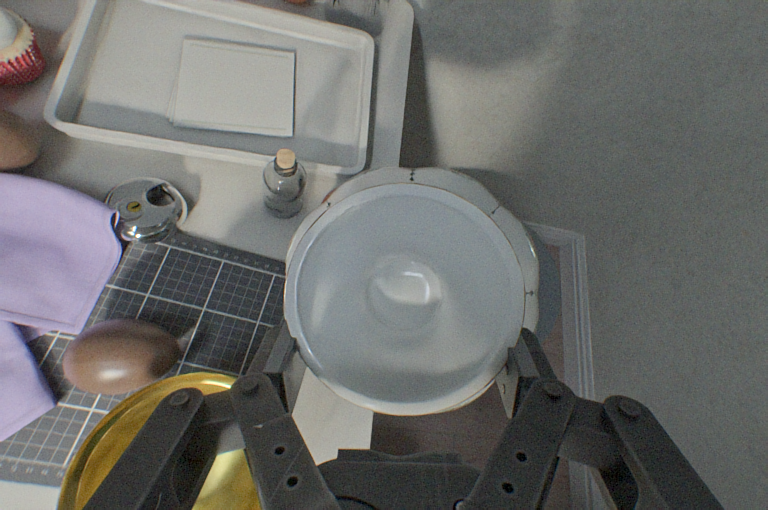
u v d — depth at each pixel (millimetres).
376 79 510
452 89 760
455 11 605
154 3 464
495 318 143
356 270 157
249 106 445
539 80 714
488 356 141
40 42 420
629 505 107
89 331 302
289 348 139
